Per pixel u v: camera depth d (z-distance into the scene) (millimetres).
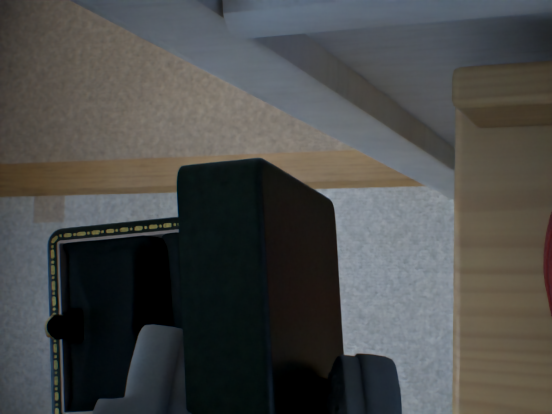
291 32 326
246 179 141
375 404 150
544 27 389
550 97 362
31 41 1499
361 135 550
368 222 1280
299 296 158
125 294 206
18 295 1468
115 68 1440
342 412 151
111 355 205
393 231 1267
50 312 210
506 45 417
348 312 1279
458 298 419
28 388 1447
